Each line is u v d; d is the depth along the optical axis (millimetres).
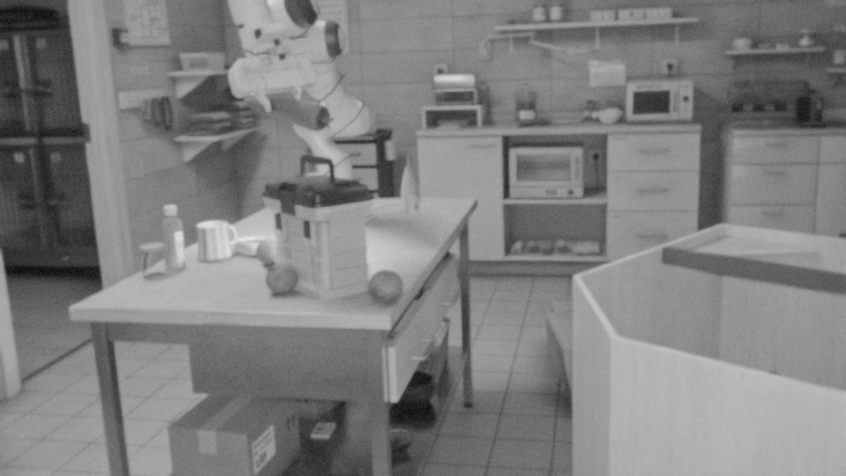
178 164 4915
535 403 3235
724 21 4930
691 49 4999
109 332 1945
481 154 4902
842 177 4514
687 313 2058
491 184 4930
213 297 1945
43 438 3098
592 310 1513
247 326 1873
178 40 4906
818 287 1691
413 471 2255
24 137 5722
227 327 1883
